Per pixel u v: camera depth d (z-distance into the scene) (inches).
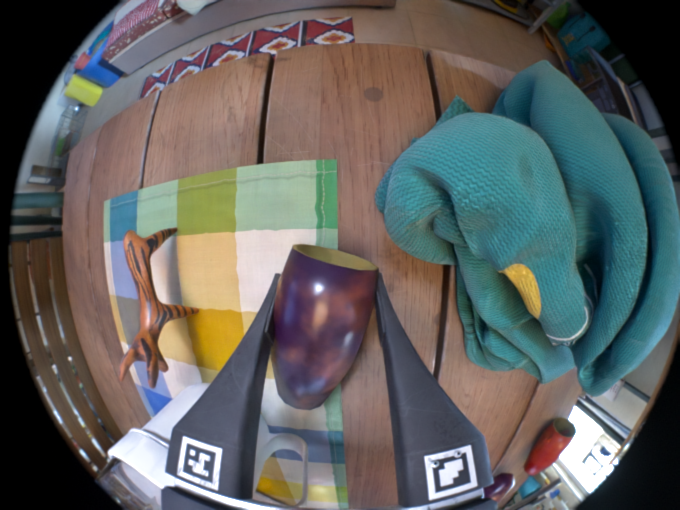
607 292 2.28
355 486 7.02
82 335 6.73
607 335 2.22
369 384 6.42
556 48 25.56
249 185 5.91
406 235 4.05
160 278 6.20
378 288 5.06
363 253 6.07
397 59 5.52
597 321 2.51
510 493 7.55
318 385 4.41
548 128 2.80
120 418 7.27
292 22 31.23
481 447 2.20
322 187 5.90
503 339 4.71
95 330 6.61
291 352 4.21
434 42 31.70
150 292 4.66
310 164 5.85
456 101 4.84
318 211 5.96
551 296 2.83
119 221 6.05
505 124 2.70
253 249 6.07
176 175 5.92
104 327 6.55
